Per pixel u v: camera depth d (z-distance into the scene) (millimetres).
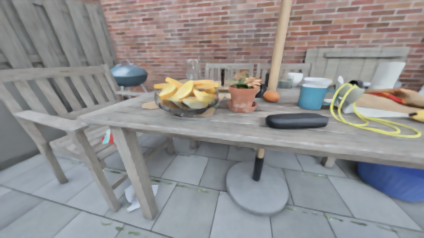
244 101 451
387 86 671
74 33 1789
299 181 951
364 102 520
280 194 811
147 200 661
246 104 460
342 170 1043
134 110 489
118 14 2054
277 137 315
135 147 556
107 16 2104
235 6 1689
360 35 1539
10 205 802
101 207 789
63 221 721
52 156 819
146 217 726
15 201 825
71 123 566
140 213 757
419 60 1514
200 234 665
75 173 1028
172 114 452
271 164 1106
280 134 327
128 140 518
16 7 1314
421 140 305
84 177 992
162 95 336
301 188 899
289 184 929
